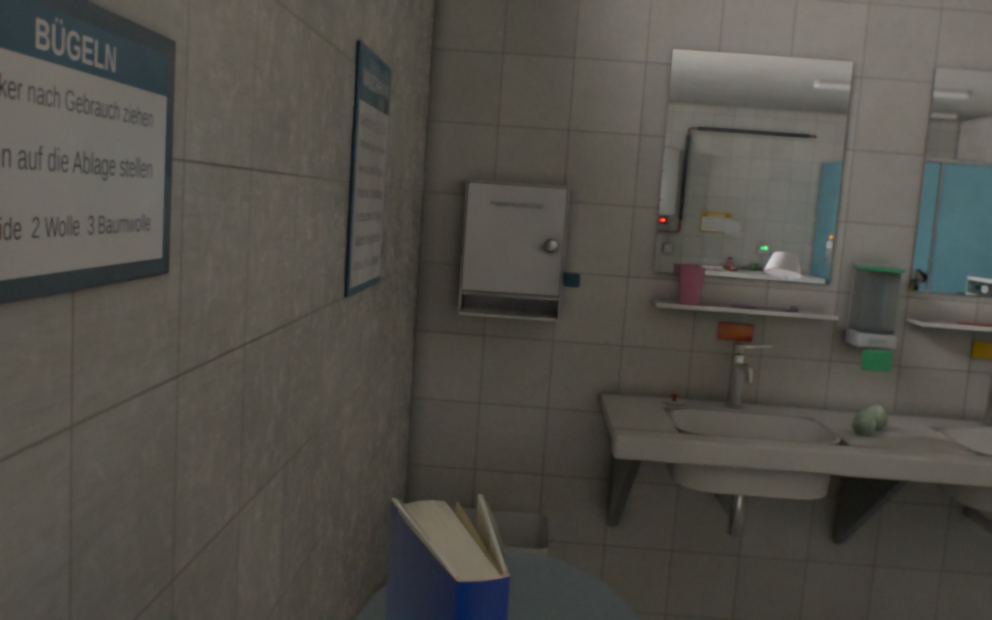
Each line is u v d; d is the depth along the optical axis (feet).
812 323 8.586
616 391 8.740
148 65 2.390
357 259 5.452
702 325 8.632
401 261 7.473
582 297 8.650
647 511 8.863
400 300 7.581
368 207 5.685
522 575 3.947
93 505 2.307
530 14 8.370
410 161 7.565
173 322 2.749
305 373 4.466
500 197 8.118
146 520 2.650
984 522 8.304
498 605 1.932
